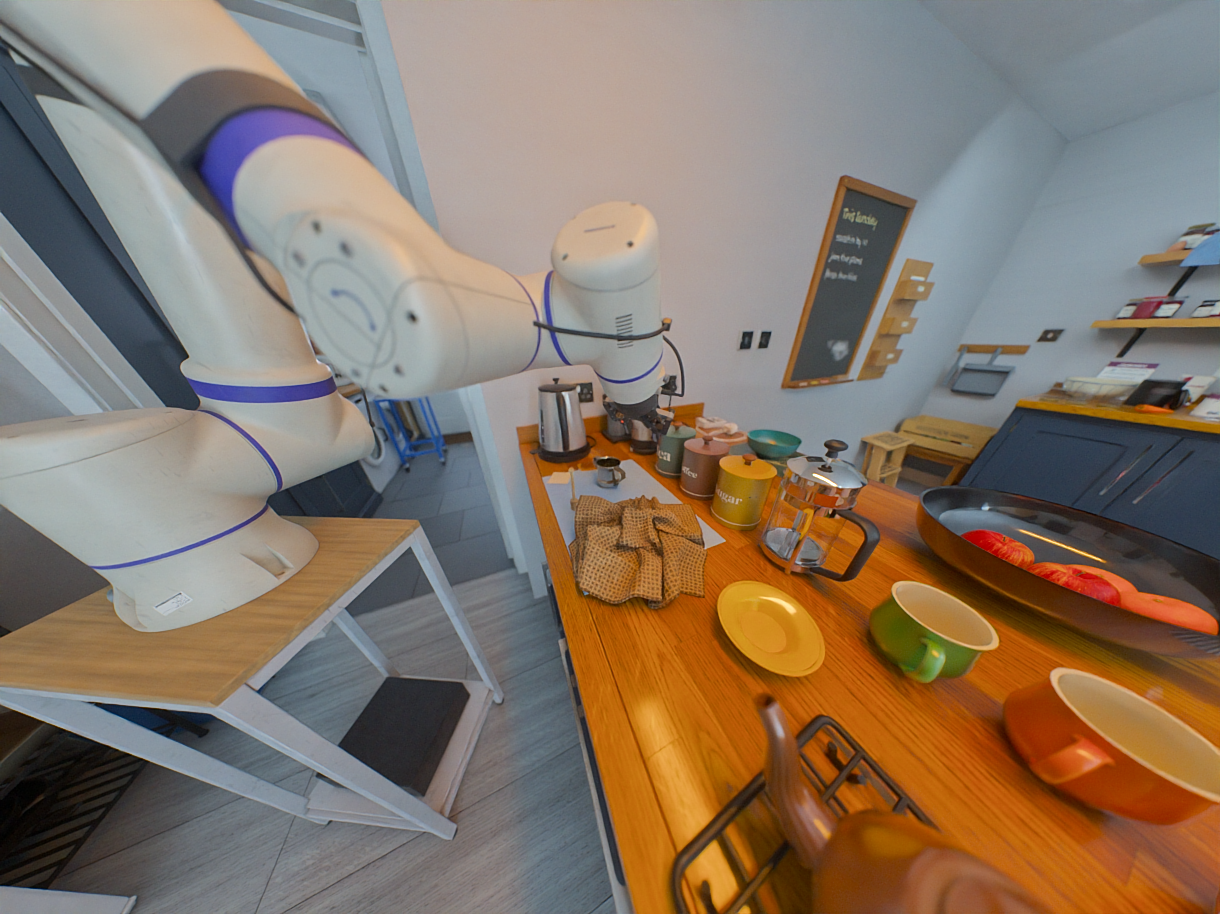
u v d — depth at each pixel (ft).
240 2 1.912
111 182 0.907
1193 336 4.325
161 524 1.103
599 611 1.246
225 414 1.299
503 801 2.579
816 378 4.941
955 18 2.983
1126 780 0.610
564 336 0.893
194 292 1.093
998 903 0.361
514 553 4.796
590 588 1.289
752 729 0.862
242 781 1.890
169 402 3.251
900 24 2.866
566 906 2.090
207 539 1.211
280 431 1.423
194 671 1.045
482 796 2.610
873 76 2.996
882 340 5.225
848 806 0.715
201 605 1.211
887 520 1.803
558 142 2.233
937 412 7.238
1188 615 0.937
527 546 4.016
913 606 1.074
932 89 3.352
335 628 4.174
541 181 2.299
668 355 3.535
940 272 5.084
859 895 0.429
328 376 1.553
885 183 3.695
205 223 1.034
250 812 2.542
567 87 2.113
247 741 3.001
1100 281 4.928
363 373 0.537
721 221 3.043
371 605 4.527
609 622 1.197
